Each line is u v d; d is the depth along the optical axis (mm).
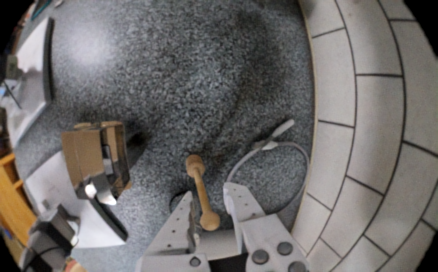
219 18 134
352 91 131
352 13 71
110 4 86
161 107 150
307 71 186
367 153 122
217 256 170
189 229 67
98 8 81
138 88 137
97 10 82
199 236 124
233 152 188
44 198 104
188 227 66
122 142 90
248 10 138
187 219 73
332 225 178
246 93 171
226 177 196
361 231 114
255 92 174
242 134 184
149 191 172
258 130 189
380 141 100
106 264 187
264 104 181
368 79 100
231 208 94
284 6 144
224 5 129
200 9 125
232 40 147
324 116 194
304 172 240
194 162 151
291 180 235
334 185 183
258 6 138
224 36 144
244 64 160
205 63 149
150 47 127
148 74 136
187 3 118
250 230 50
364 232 109
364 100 116
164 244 54
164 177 172
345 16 85
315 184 228
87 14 77
